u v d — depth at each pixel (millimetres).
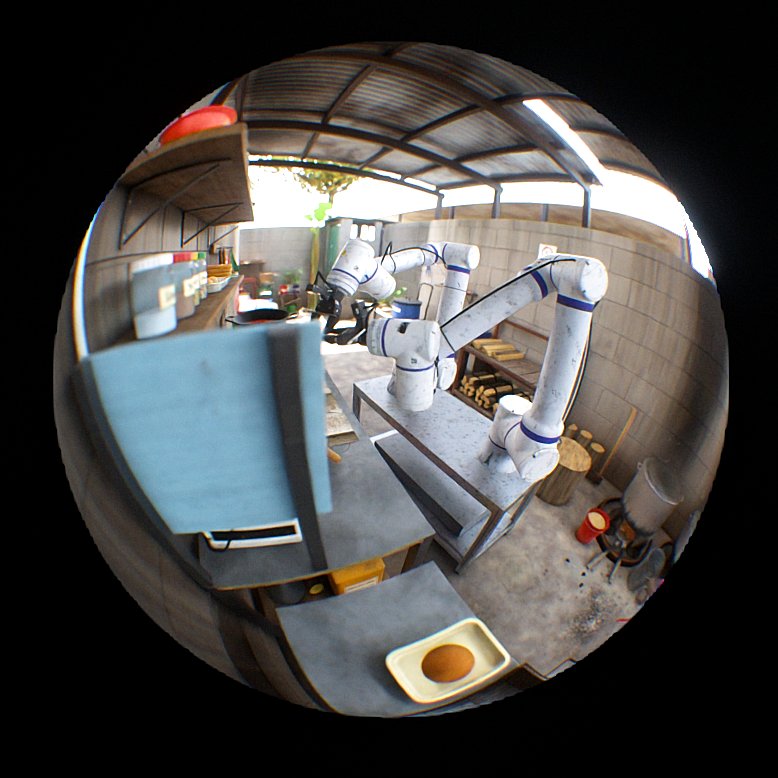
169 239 489
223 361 244
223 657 199
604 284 528
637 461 1446
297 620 335
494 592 1004
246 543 449
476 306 761
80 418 147
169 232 476
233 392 262
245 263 4632
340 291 778
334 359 3509
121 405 192
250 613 453
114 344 258
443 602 406
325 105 1184
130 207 209
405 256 1093
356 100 1139
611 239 1421
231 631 353
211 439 270
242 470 307
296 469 311
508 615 860
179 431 244
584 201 1551
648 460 1150
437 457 1117
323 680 213
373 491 690
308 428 327
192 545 435
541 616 805
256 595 788
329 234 5374
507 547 1270
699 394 882
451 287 1221
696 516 498
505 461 1018
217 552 426
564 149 1149
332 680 217
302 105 1143
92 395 150
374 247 4957
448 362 1328
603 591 805
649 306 1265
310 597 775
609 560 1009
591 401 1893
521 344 2567
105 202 95
